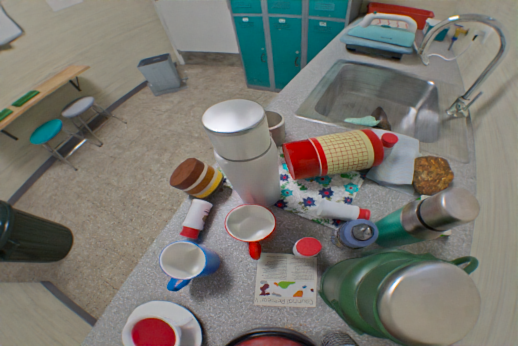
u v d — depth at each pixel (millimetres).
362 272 215
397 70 760
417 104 827
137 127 1964
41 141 1371
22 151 1493
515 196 329
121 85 2124
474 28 710
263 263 402
